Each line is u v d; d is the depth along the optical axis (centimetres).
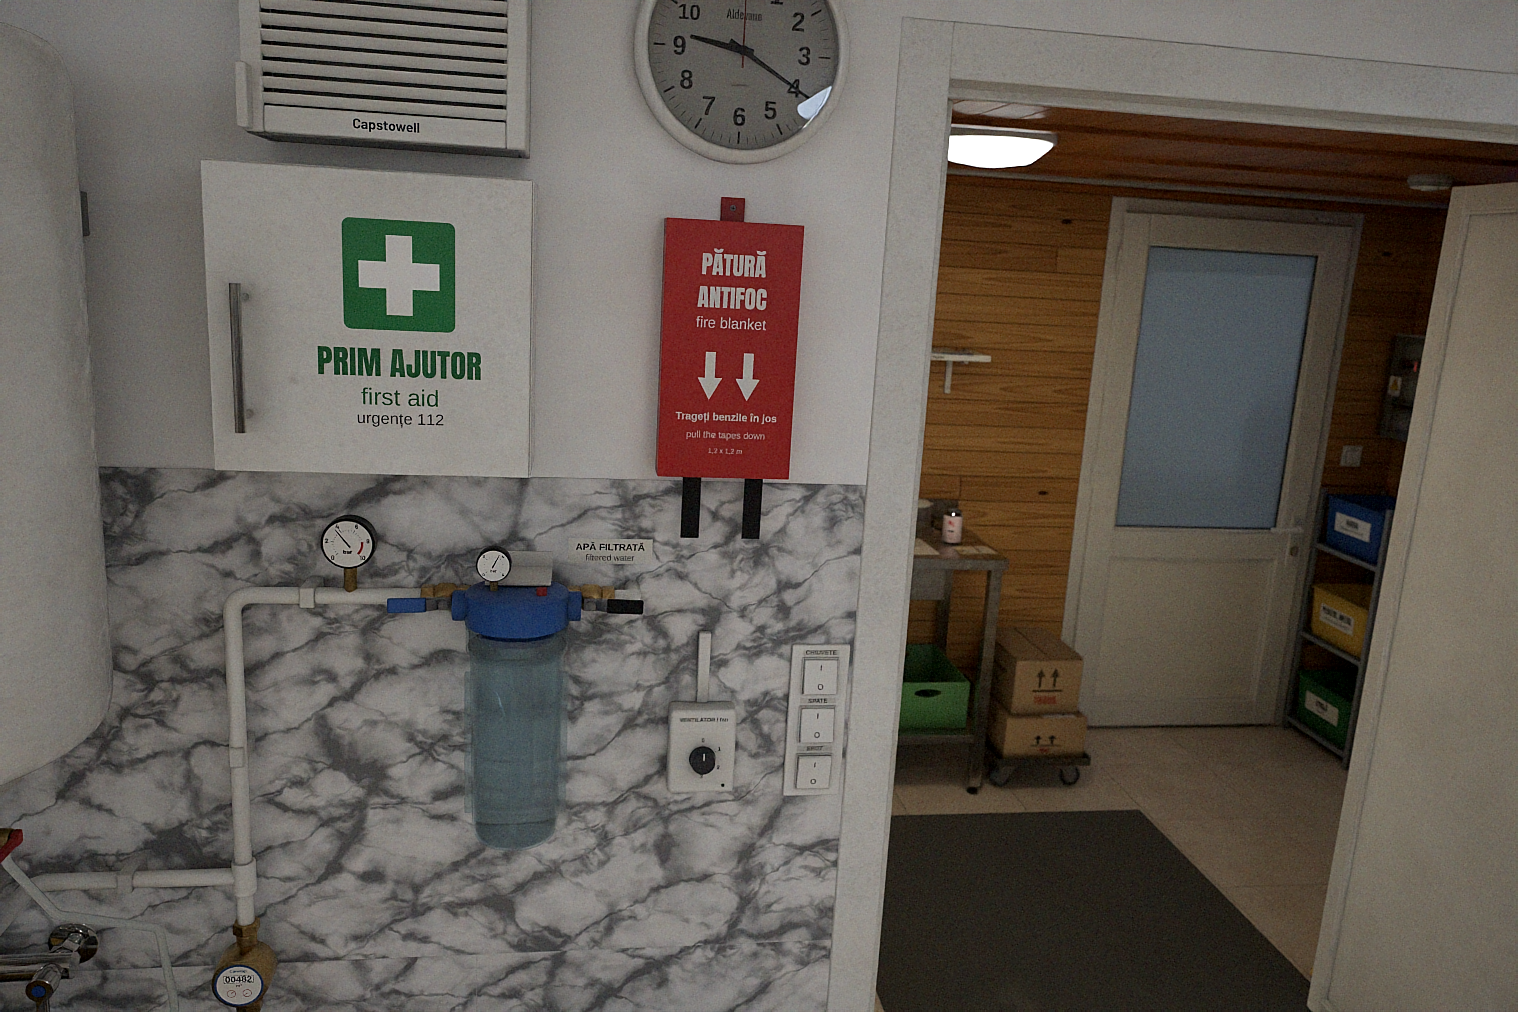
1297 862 365.7
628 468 148.9
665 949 164.9
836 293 148.0
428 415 130.5
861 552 156.2
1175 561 454.0
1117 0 145.3
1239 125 236.2
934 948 307.5
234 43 131.1
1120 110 155.5
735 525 152.6
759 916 166.1
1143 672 462.8
